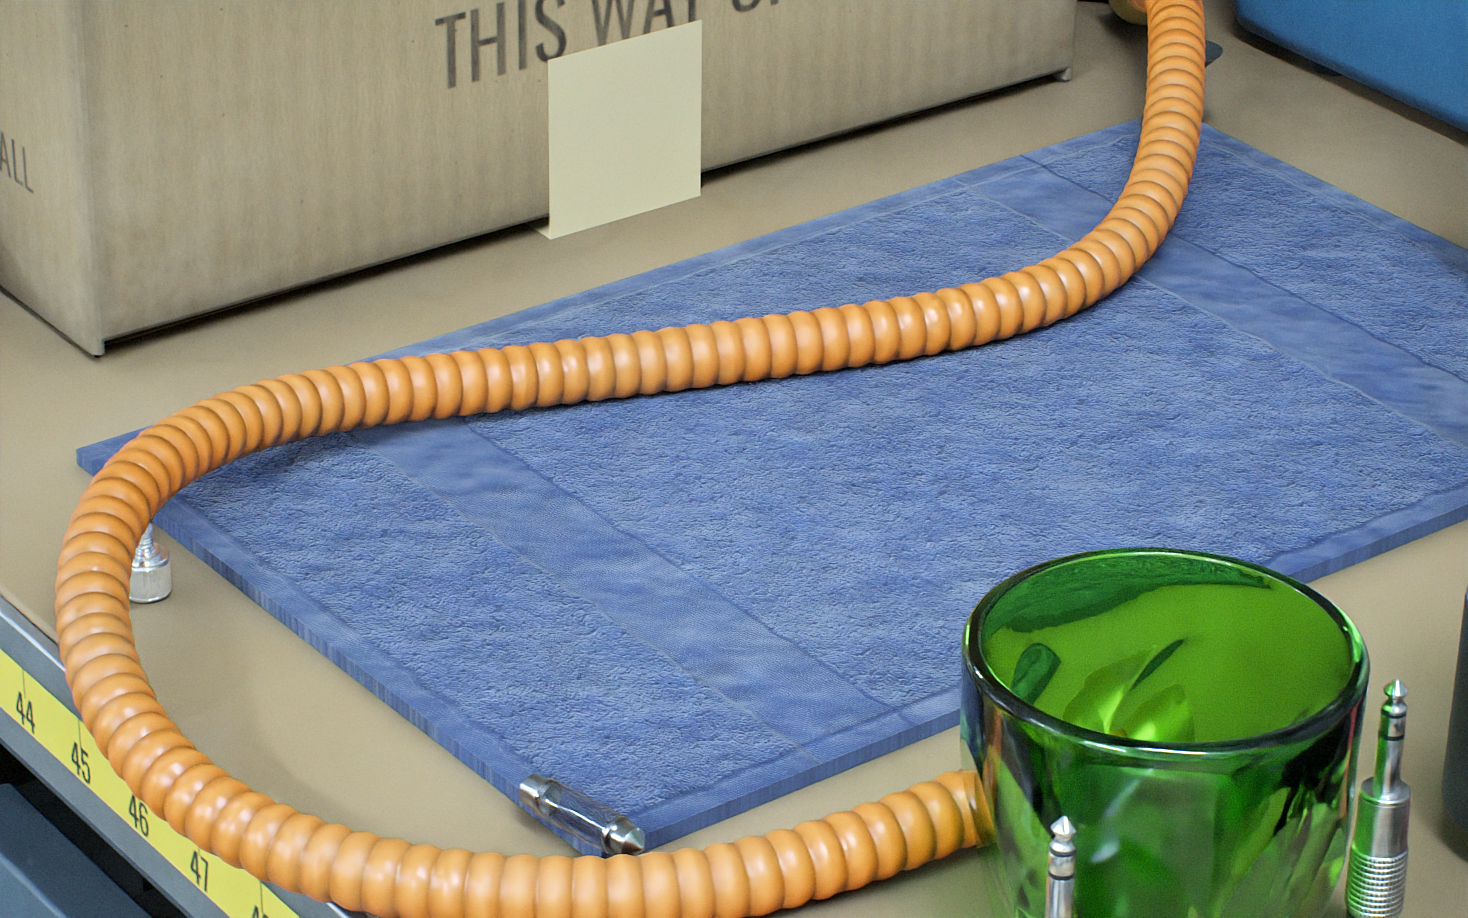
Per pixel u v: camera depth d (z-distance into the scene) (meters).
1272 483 0.957
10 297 1.043
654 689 0.873
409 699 0.868
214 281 1.020
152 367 1.010
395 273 1.059
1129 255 1.036
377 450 0.965
